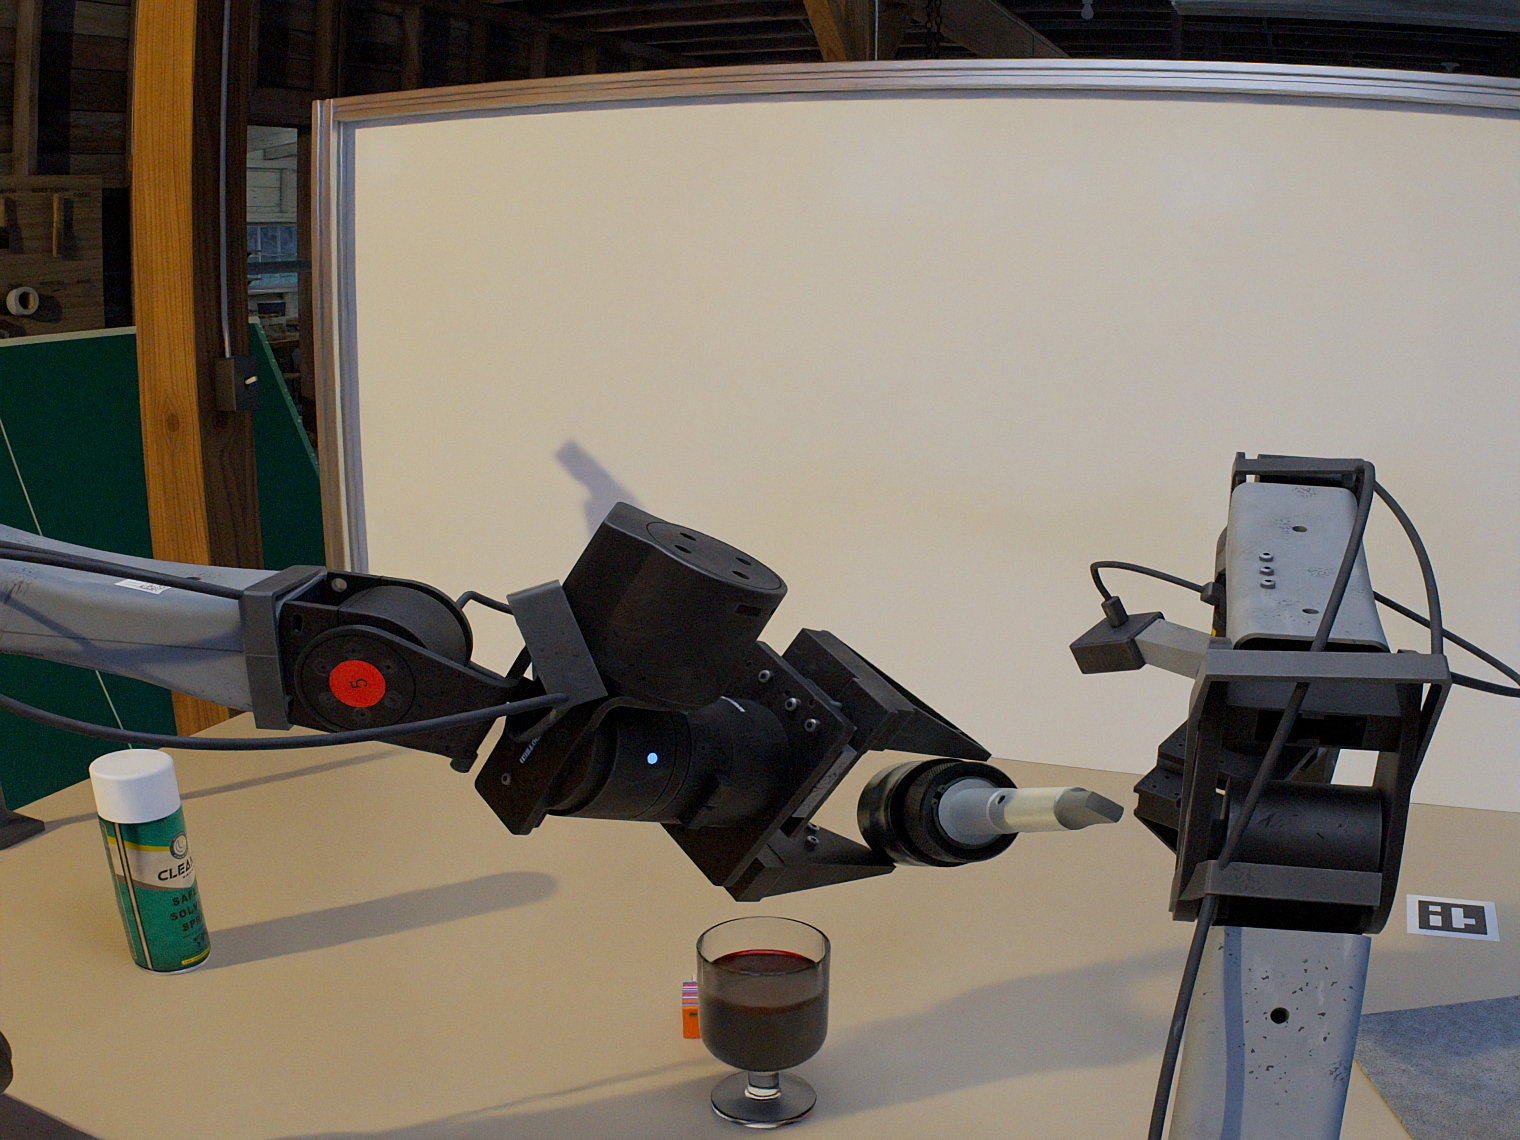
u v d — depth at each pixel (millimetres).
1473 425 1184
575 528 1535
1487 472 1190
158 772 902
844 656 603
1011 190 1276
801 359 1393
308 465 3202
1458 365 1175
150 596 494
